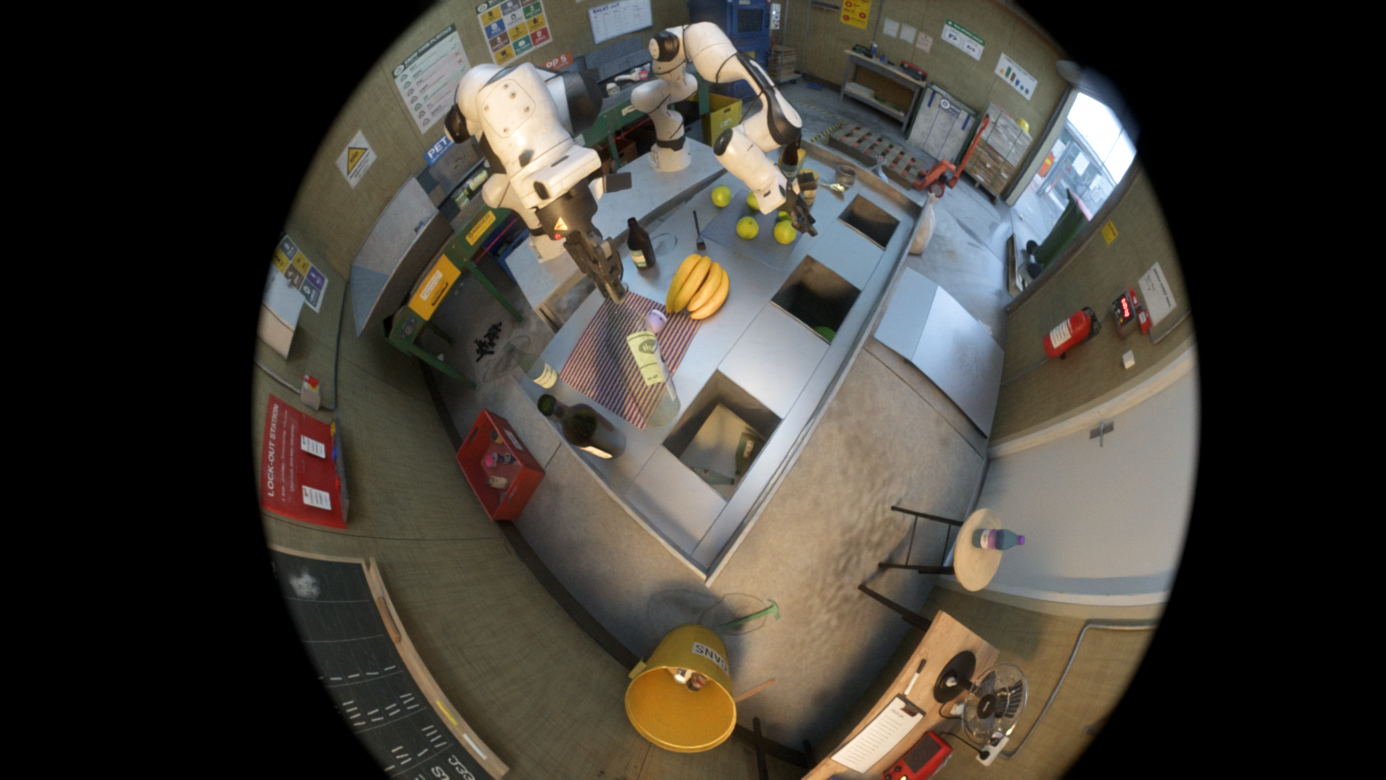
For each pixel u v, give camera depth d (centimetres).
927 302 175.3
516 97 14.0
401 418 101.6
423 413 129.4
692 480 65.8
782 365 72.5
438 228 81.6
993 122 145.6
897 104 244.5
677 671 112.5
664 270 80.6
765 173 54.3
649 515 63.8
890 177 221.2
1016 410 134.2
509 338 176.7
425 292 94.9
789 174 85.5
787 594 136.3
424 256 84.3
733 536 60.1
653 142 193.6
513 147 18.2
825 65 265.5
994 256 202.5
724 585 138.1
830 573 138.5
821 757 95.1
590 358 73.6
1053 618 43.1
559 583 135.1
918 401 161.8
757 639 130.0
